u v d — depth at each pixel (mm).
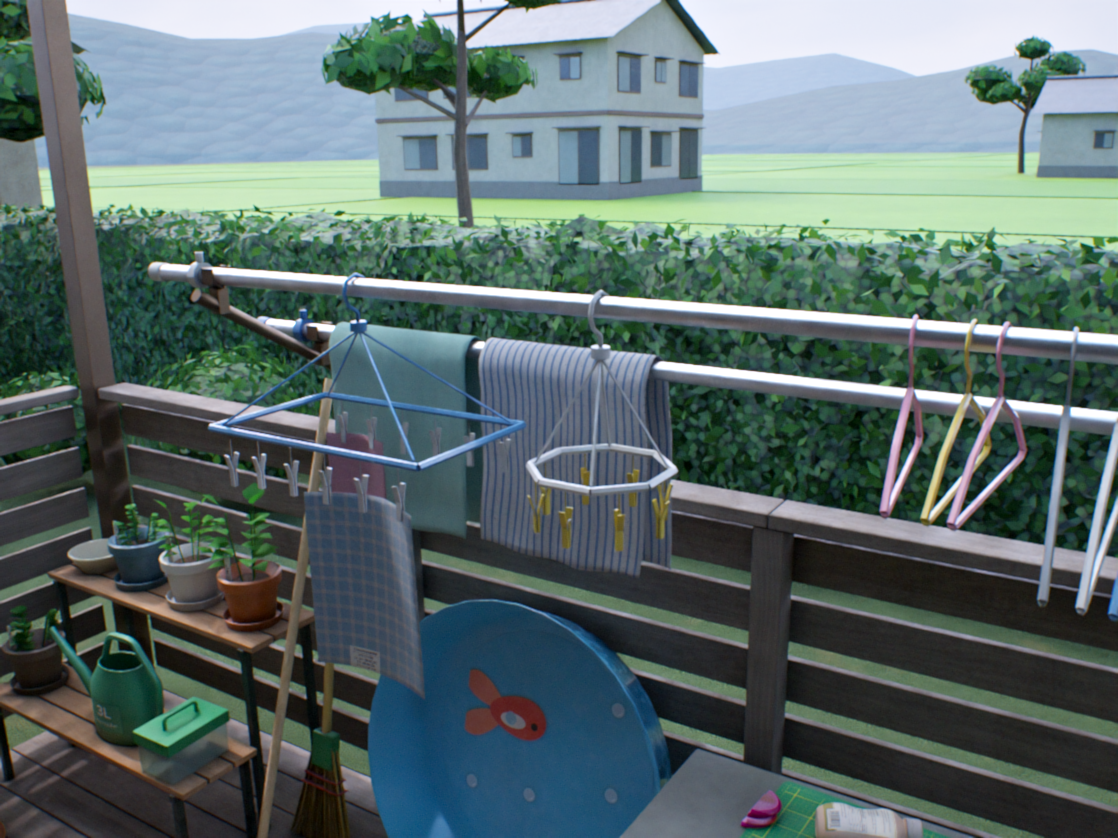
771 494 4275
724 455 4320
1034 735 1808
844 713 2005
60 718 2712
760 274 4128
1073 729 1779
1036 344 1167
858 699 1981
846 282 3959
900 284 3847
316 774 2597
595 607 2290
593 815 2310
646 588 2194
